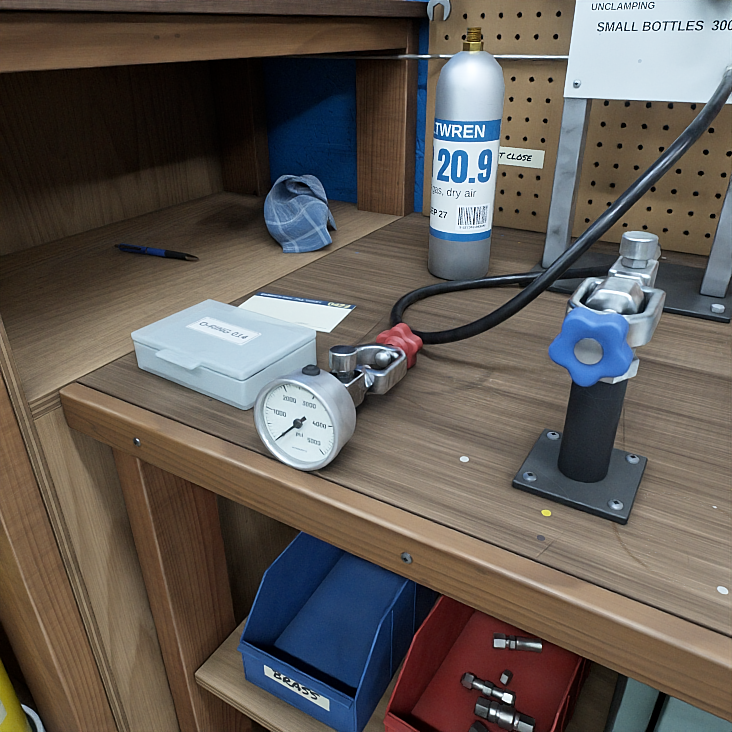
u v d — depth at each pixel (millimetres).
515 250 846
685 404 497
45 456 538
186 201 1111
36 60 450
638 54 617
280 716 687
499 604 358
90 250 866
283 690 692
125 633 679
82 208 940
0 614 629
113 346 600
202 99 1088
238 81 1063
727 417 480
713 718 332
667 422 475
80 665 631
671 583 338
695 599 328
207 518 688
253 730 989
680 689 315
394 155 969
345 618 795
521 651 751
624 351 311
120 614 665
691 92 607
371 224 966
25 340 614
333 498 402
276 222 851
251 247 870
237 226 965
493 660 740
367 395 515
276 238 858
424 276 761
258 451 449
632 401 502
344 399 414
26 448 521
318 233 842
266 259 824
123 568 652
